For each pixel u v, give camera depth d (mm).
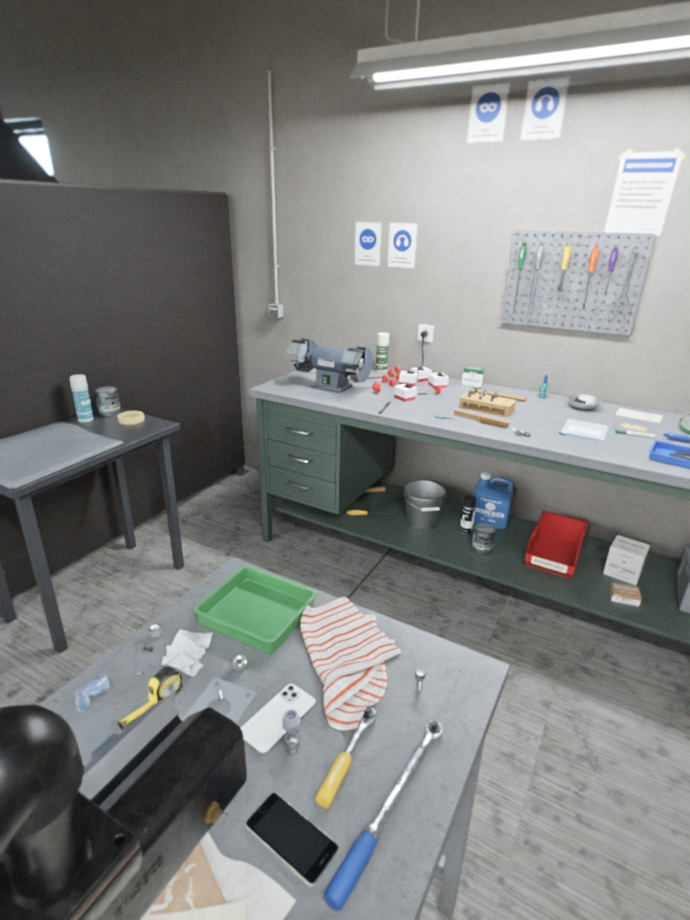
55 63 3533
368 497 3178
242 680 1095
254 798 878
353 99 2683
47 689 2126
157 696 1020
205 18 2919
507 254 2581
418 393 2664
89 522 2820
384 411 2428
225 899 751
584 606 2326
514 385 2784
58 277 2388
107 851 550
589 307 2473
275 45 2782
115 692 1065
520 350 2708
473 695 1070
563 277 2482
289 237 3130
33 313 2328
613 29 1735
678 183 2178
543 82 2278
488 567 2568
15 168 2484
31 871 487
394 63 2059
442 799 882
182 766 667
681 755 1912
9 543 2468
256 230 3224
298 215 3052
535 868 1576
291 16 2693
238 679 1097
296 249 3135
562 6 2166
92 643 2349
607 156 2260
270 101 2876
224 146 3132
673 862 1601
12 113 3886
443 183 2612
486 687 1088
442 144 2554
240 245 3318
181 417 3224
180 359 3114
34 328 2346
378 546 3053
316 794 886
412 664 1140
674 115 2114
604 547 2739
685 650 2367
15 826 433
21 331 2301
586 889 1532
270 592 1340
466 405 2501
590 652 2344
